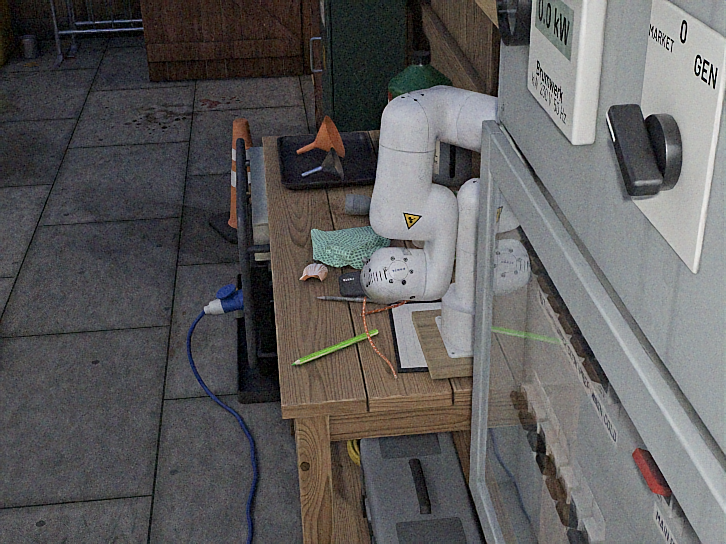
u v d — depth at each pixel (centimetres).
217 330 356.8
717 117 60.9
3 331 358.8
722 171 61.4
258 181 326.3
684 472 65.8
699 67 62.6
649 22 71.1
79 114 557.0
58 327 360.6
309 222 221.4
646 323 75.8
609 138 81.0
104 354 344.6
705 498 62.8
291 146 260.1
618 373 77.2
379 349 176.3
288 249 210.3
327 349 174.7
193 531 268.5
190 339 318.9
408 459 219.9
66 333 356.9
